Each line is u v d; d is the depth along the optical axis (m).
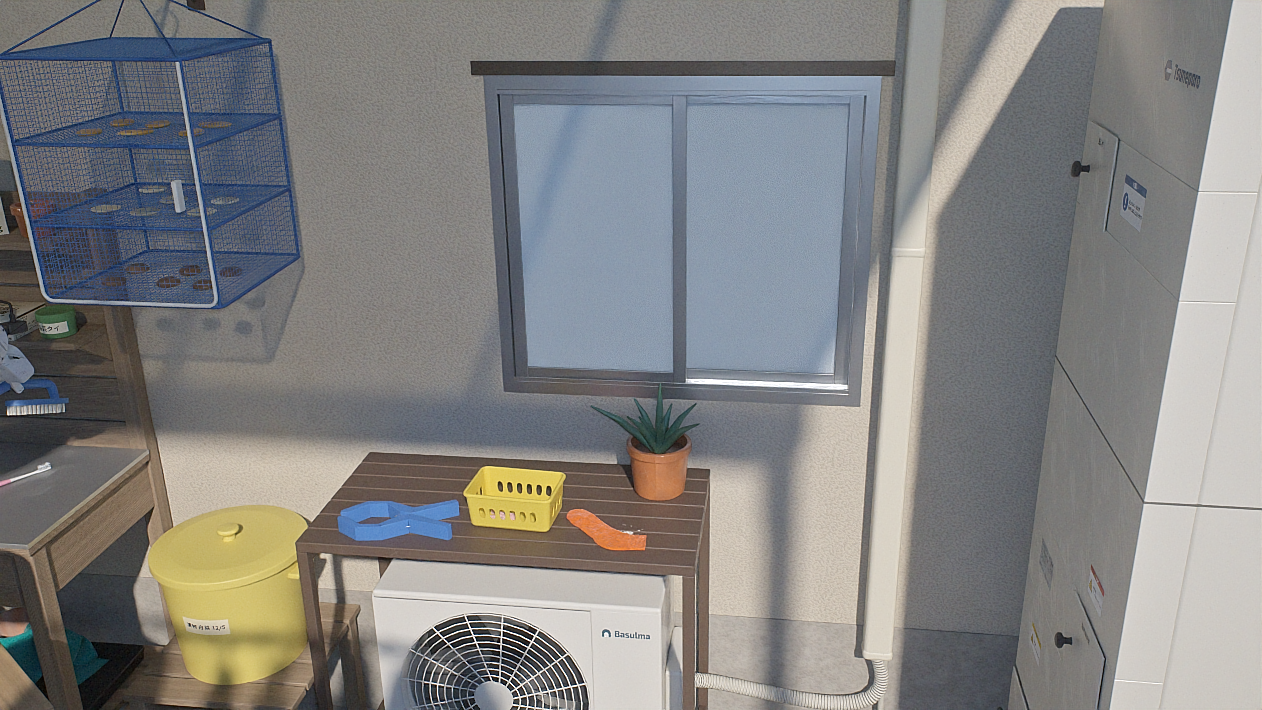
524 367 2.625
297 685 2.613
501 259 2.524
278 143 2.500
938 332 2.445
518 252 2.522
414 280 2.575
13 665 2.142
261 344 2.693
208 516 2.742
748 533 2.696
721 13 2.264
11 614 2.957
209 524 2.700
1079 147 2.262
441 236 2.526
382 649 2.529
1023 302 2.394
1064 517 2.167
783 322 2.531
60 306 2.629
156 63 2.472
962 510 2.593
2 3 2.471
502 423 2.680
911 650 2.744
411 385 2.677
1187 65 1.588
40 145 2.110
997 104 2.254
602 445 2.664
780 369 2.574
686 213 2.443
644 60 2.320
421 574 2.530
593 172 2.437
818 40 2.257
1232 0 1.437
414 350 2.642
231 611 2.524
